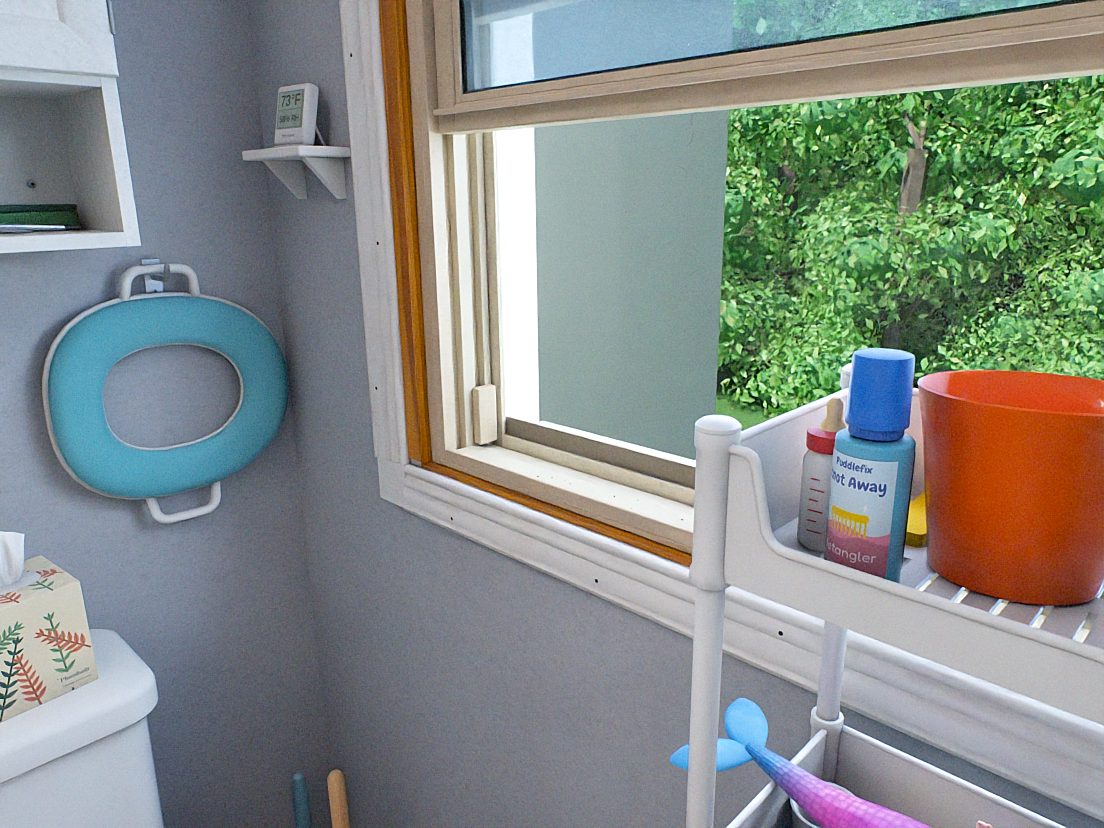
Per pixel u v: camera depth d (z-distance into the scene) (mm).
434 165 902
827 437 413
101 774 903
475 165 948
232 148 1100
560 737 923
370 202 953
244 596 1236
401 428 1009
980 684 556
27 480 992
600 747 876
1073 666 303
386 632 1167
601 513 818
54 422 972
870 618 358
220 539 1191
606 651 837
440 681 1088
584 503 833
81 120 898
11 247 803
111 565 1084
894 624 351
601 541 794
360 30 895
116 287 1026
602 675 849
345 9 903
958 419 364
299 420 1225
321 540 1256
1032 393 409
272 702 1308
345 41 916
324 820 1431
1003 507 361
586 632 853
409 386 989
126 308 1002
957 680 565
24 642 854
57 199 956
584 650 861
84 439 990
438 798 1159
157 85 1017
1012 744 543
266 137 1120
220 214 1104
